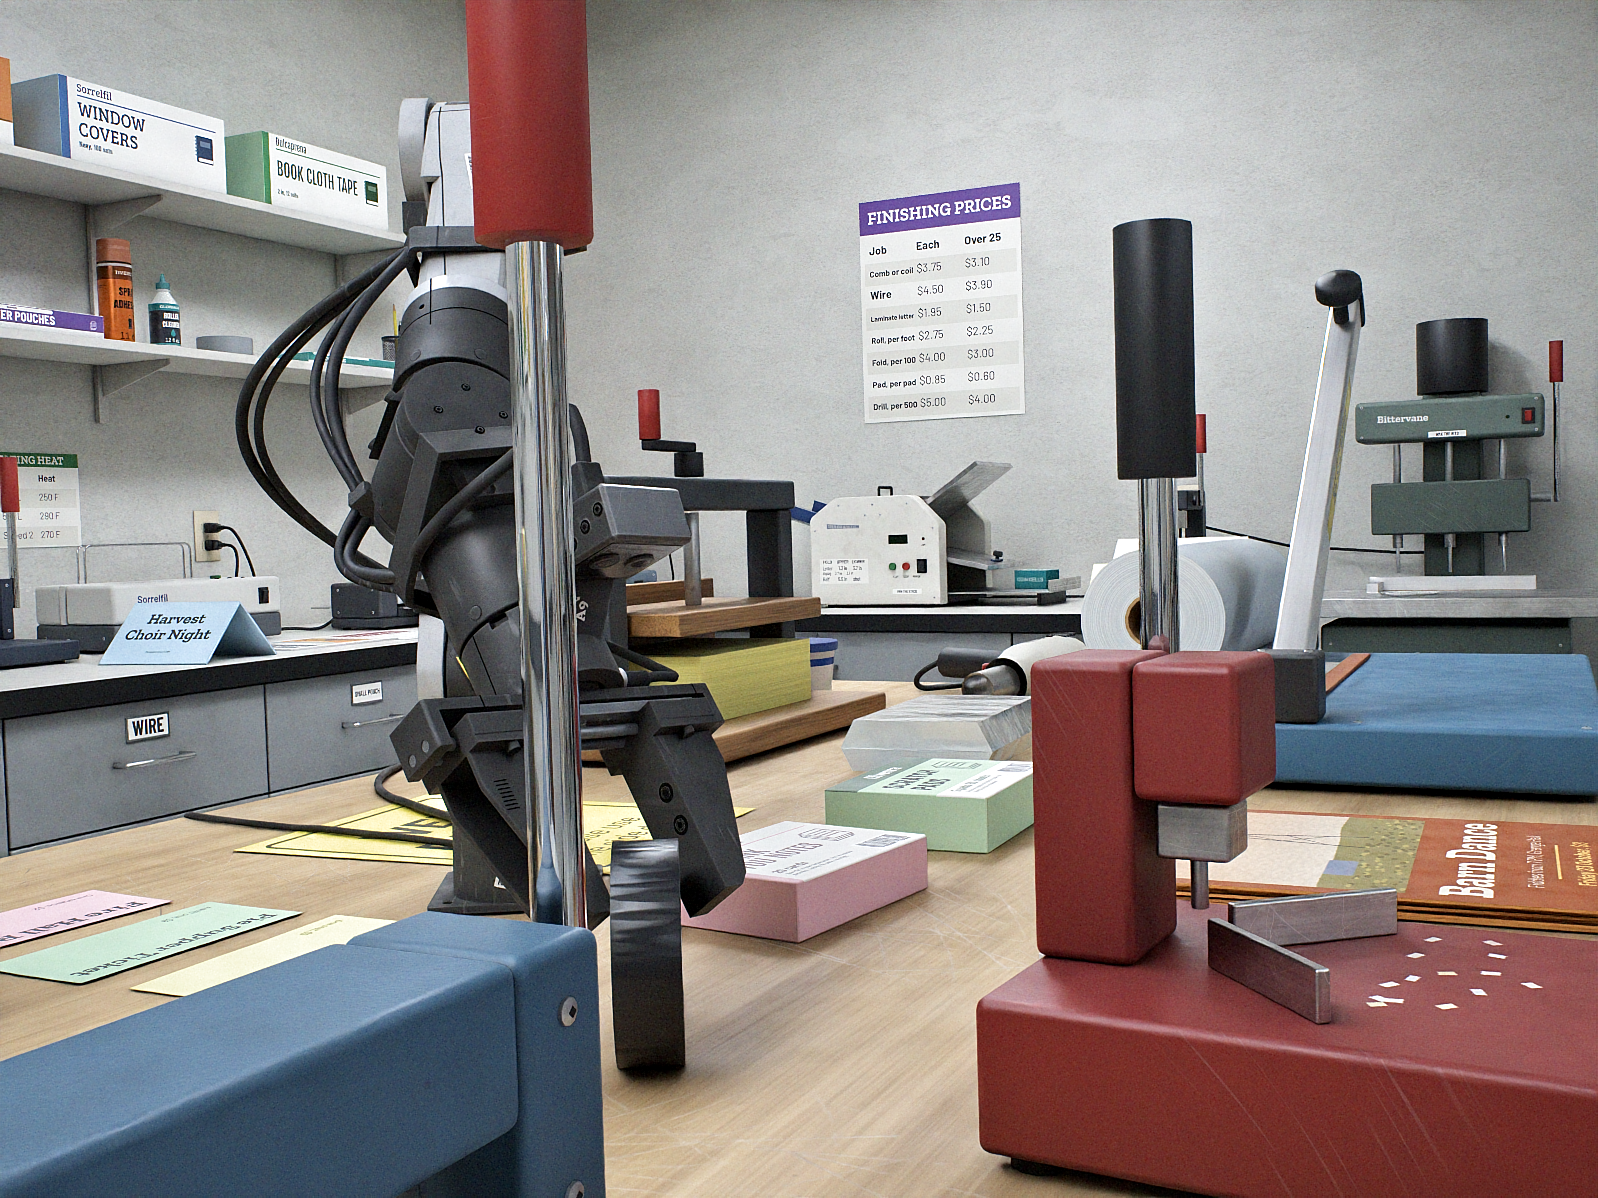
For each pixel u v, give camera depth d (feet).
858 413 14.096
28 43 10.269
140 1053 0.873
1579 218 11.434
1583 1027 1.433
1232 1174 1.447
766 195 14.397
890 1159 1.625
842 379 14.150
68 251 10.530
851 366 14.103
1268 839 2.975
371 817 3.693
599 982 2.295
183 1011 0.950
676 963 1.811
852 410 14.121
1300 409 12.381
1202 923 1.838
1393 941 1.737
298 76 12.434
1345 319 4.821
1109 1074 1.504
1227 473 12.661
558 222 1.160
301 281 12.448
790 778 4.107
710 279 14.707
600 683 2.121
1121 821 1.656
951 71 13.534
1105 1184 1.549
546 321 1.182
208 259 11.605
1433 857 2.780
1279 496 12.488
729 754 4.284
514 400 1.190
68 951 2.551
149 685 8.081
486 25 1.153
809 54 14.129
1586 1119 1.293
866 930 2.545
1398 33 11.917
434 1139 0.963
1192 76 12.622
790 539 5.347
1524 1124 1.317
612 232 15.165
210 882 3.051
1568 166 11.448
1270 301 12.441
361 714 9.538
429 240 2.449
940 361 13.708
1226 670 1.593
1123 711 1.650
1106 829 1.665
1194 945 1.745
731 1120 1.745
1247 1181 1.441
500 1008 1.023
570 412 2.032
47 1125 0.768
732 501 4.950
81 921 2.751
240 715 8.678
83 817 7.765
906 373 13.857
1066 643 5.685
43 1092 0.815
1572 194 11.446
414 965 1.037
